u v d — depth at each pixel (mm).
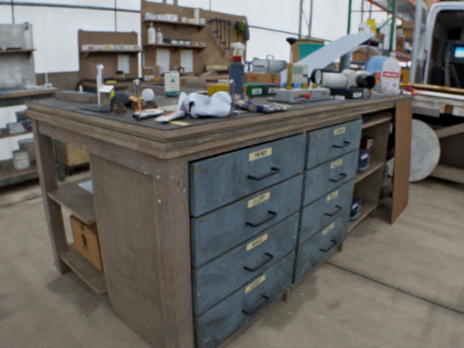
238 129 994
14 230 2152
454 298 1565
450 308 1500
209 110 957
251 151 1067
